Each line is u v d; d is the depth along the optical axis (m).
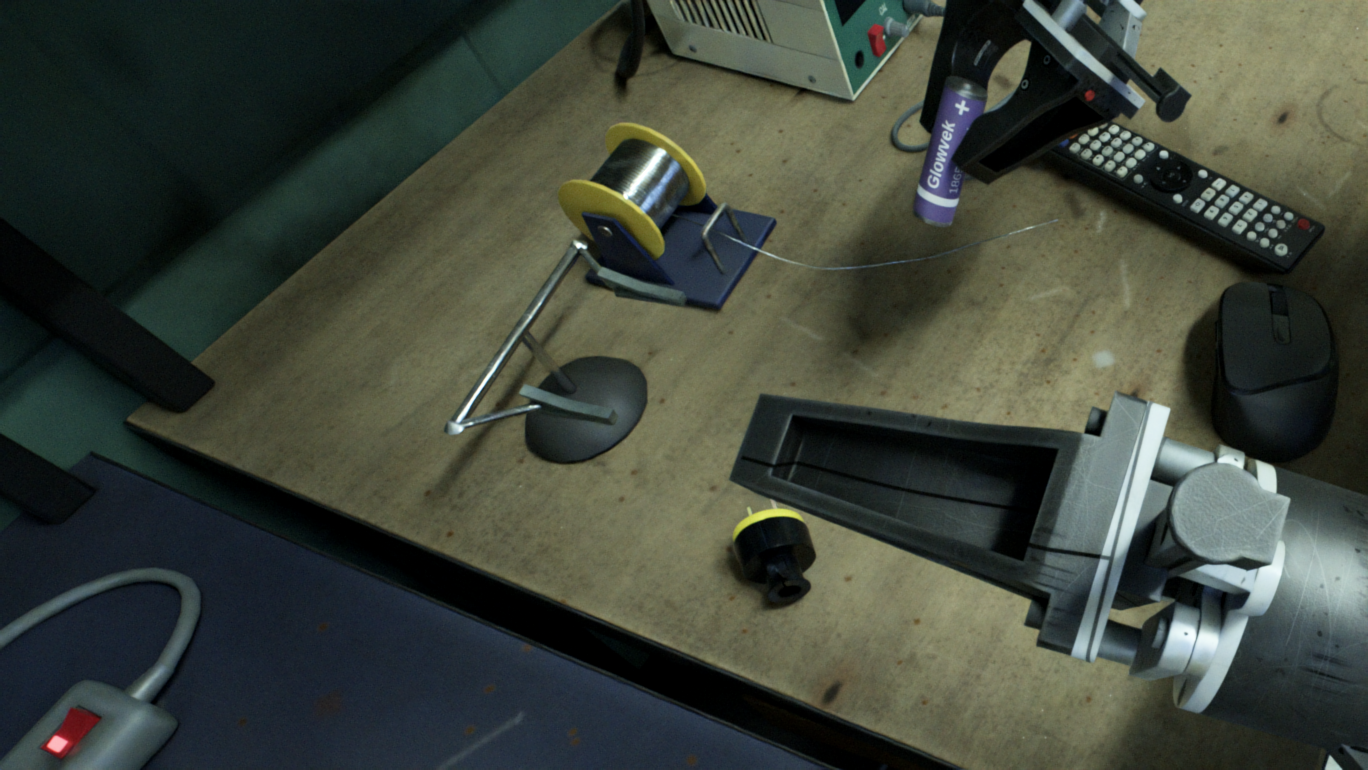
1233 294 0.572
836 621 0.502
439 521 0.521
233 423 0.546
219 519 0.516
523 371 0.572
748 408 0.566
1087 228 0.650
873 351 0.590
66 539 0.506
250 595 0.495
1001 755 0.471
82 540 0.506
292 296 0.593
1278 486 0.194
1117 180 0.644
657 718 0.473
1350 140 0.706
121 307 0.531
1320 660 0.185
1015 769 0.468
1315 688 0.188
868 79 0.706
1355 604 0.185
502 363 0.487
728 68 0.716
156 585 0.496
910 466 0.184
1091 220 0.654
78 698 0.439
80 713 0.433
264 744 0.458
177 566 0.501
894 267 0.625
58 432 0.522
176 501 0.520
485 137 0.669
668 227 0.622
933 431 0.175
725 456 0.549
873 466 0.185
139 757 0.443
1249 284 0.588
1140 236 0.648
